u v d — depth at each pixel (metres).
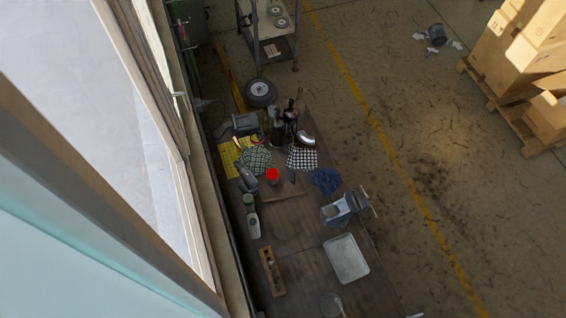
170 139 1.484
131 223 0.478
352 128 3.508
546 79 3.198
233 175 2.278
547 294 2.752
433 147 3.403
